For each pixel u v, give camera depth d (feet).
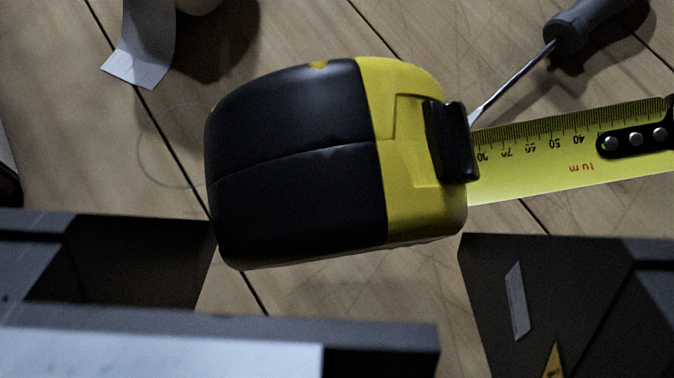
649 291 0.218
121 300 0.300
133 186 0.907
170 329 0.178
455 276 0.852
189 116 0.971
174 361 0.167
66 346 0.170
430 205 0.418
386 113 0.412
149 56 1.018
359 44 1.057
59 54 1.029
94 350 0.170
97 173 0.916
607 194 0.927
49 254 0.226
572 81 1.035
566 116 0.635
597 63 1.057
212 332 0.178
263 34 1.062
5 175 0.849
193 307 0.466
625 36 1.092
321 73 0.412
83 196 0.897
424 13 1.101
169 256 0.389
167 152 0.939
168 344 0.173
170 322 0.181
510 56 1.057
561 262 0.302
